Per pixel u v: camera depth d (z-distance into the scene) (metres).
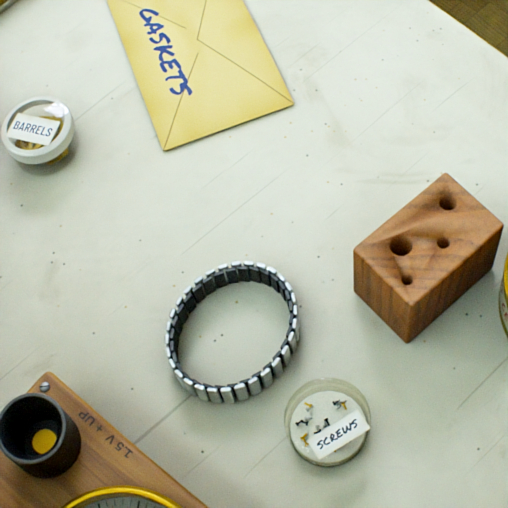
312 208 0.452
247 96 0.480
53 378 0.391
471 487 0.384
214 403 0.413
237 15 0.506
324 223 0.447
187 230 0.453
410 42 0.491
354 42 0.495
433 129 0.465
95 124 0.487
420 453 0.393
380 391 0.408
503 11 1.651
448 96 0.473
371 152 0.462
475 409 0.399
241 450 0.402
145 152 0.475
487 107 0.468
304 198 0.454
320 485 0.391
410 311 0.384
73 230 0.459
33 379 0.426
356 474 0.392
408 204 0.400
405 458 0.393
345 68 0.487
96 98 0.494
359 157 0.462
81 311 0.439
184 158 0.471
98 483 0.368
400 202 0.448
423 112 0.470
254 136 0.473
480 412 0.398
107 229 0.457
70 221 0.462
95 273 0.447
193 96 0.483
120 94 0.494
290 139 0.470
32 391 0.389
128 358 0.426
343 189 0.455
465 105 0.470
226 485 0.395
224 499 0.393
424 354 0.413
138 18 0.512
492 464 0.387
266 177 0.462
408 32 0.495
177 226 0.454
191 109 0.480
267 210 0.453
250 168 0.465
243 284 0.437
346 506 0.386
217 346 0.425
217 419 0.409
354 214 0.448
